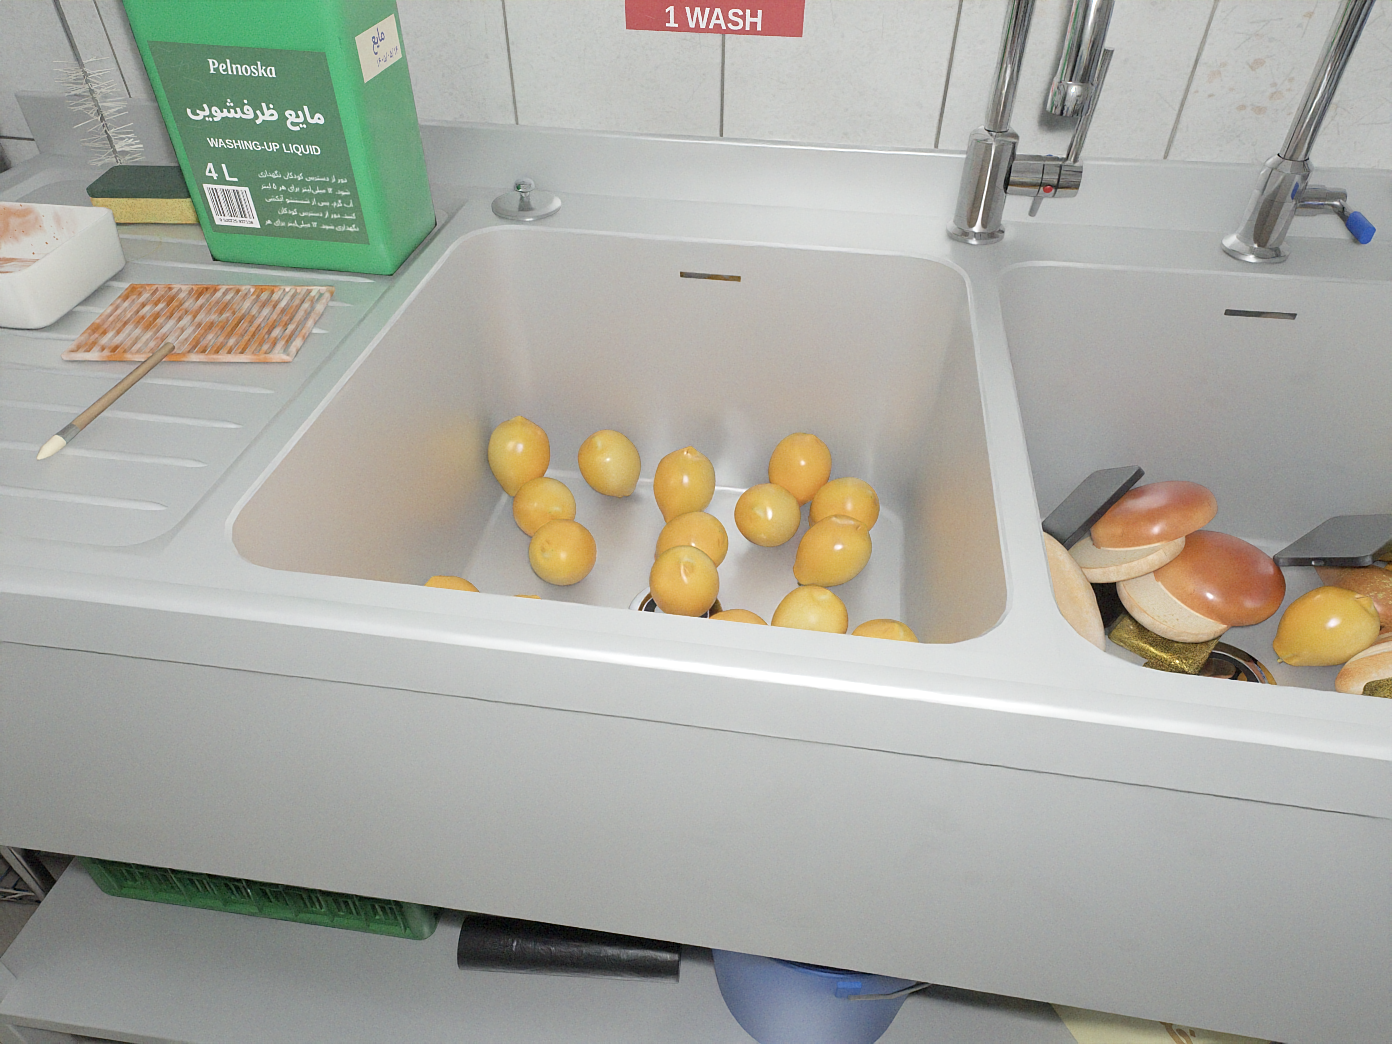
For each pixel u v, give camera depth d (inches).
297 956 42.67
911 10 32.82
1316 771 18.37
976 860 22.37
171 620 20.82
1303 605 33.08
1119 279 33.71
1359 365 34.32
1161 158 34.60
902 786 21.03
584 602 36.39
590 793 23.07
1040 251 34.37
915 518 37.03
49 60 38.68
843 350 36.92
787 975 33.30
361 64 29.12
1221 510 38.67
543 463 38.74
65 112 39.52
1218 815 19.99
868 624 31.31
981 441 26.33
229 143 30.49
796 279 35.48
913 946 25.27
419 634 19.97
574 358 38.94
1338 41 29.76
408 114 32.55
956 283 33.59
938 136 35.30
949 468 30.88
